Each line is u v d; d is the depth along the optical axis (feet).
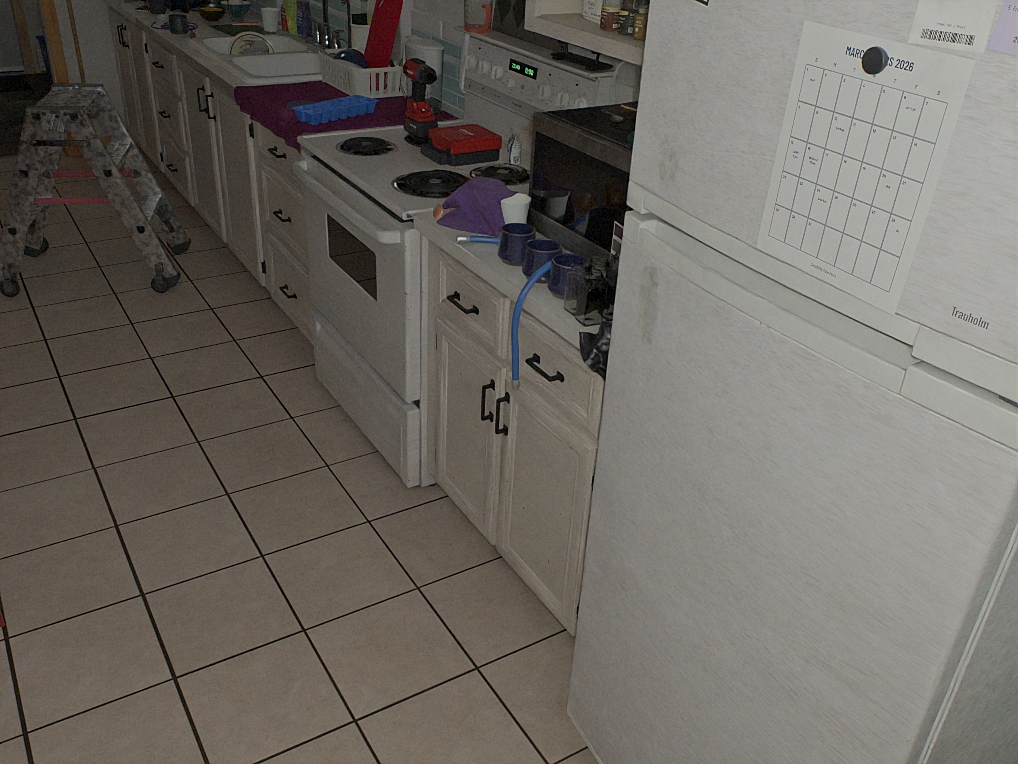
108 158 12.019
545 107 8.876
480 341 7.347
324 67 11.398
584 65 8.151
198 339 11.809
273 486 9.223
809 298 3.960
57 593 7.788
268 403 10.566
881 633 3.897
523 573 7.596
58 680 6.999
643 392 4.921
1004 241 3.043
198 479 9.259
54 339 11.614
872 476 3.716
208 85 12.561
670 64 4.199
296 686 7.067
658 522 5.039
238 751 6.541
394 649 7.442
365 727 6.773
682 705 5.224
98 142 11.898
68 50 17.221
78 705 6.810
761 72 3.700
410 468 8.979
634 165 4.618
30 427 9.900
